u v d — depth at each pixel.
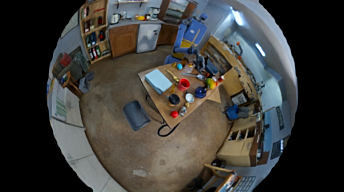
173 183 0.760
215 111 1.847
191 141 1.299
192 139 1.324
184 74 0.908
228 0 0.319
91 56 1.008
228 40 3.136
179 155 1.105
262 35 0.509
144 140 1.055
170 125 0.605
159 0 0.951
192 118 1.531
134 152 0.899
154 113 1.320
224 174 0.801
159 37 1.891
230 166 0.918
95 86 1.058
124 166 0.697
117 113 1.076
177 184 0.758
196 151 1.225
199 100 0.827
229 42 3.439
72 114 0.415
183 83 0.805
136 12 1.036
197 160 1.132
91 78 1.036
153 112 1.322
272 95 1.193
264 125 0.881
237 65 1.792
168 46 2.409
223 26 1.730
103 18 0.608
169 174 0.862
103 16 0.561
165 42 2.220
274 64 0.710
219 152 1.235
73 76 0.607
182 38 1.128
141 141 1.030
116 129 0.957
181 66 0.894
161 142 1.131
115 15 0.618
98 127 0.818
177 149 1.151
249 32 1.170
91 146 0.578
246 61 3.091
